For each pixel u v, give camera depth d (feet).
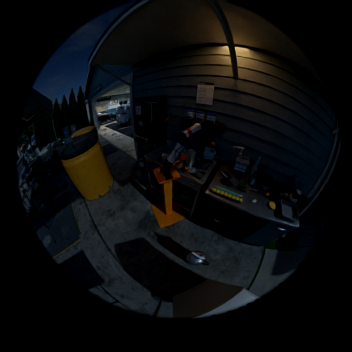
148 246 3.201
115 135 14.508
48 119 8.279
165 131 5.426
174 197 5.134
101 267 1.426
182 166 3.982
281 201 2.028
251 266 1.740
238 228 3.825
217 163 4.453
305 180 1.824
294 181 2.195
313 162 1.399
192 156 3.683
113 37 1.060
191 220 4.589
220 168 3.969
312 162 1.445
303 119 1.412
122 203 5.033
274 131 2.469
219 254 2.852
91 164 4.166
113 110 23.229
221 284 0.933
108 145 11.319
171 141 5.447
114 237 3.166
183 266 2.465
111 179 6.178
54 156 5.142
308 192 1.666
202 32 1.412
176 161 4.055
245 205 2.400
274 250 1.890
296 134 1.842
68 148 2.964
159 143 5.754
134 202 5.249
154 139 6.168
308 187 1.686
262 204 2.316
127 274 1.666
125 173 7.309
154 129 5.795
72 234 2.066
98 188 4.793
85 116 19.189
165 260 2.693
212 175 4.885
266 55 1.211
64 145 2.960
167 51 3.110
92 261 1.454
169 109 4.712
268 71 1.581
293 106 1.552
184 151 4.826
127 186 6.227
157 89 4.546
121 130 16.707
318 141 1.020
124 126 19.088
